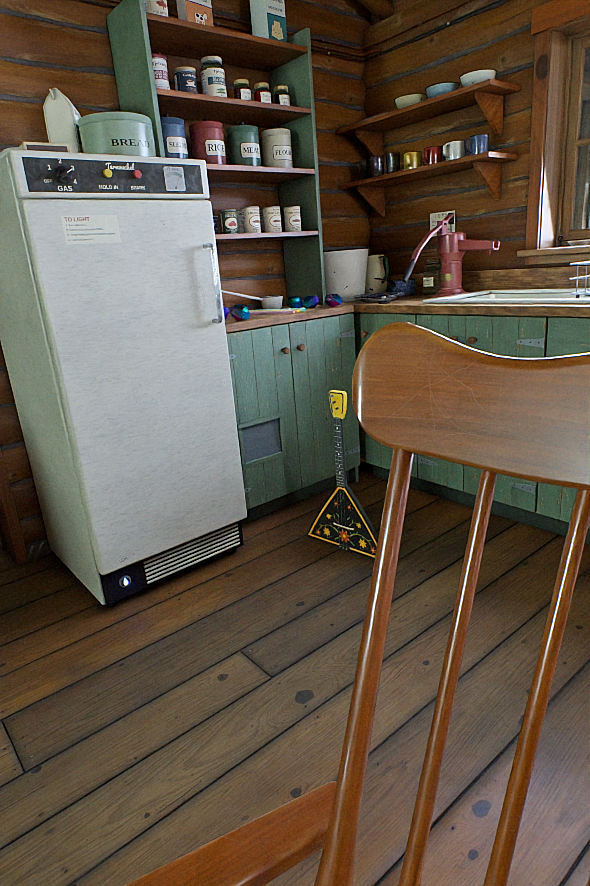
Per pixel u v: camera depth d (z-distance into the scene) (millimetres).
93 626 1842
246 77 2518
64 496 1915
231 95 2490
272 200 2730
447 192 2755
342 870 419
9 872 1092
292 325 2364
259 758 1299
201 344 1880
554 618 367
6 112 1965
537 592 1833
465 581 399
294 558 2165
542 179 2380
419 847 406
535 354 1991
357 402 427
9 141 1993
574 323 1860
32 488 2268
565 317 1890
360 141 2870
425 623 1725
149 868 1078
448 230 2788
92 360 1658
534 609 1749
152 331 1761
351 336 2595
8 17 1919
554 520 2179
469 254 2737
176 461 1905
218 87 2230
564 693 1416
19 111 1989
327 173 2911
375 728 1356
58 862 1103
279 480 2484
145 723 1428
